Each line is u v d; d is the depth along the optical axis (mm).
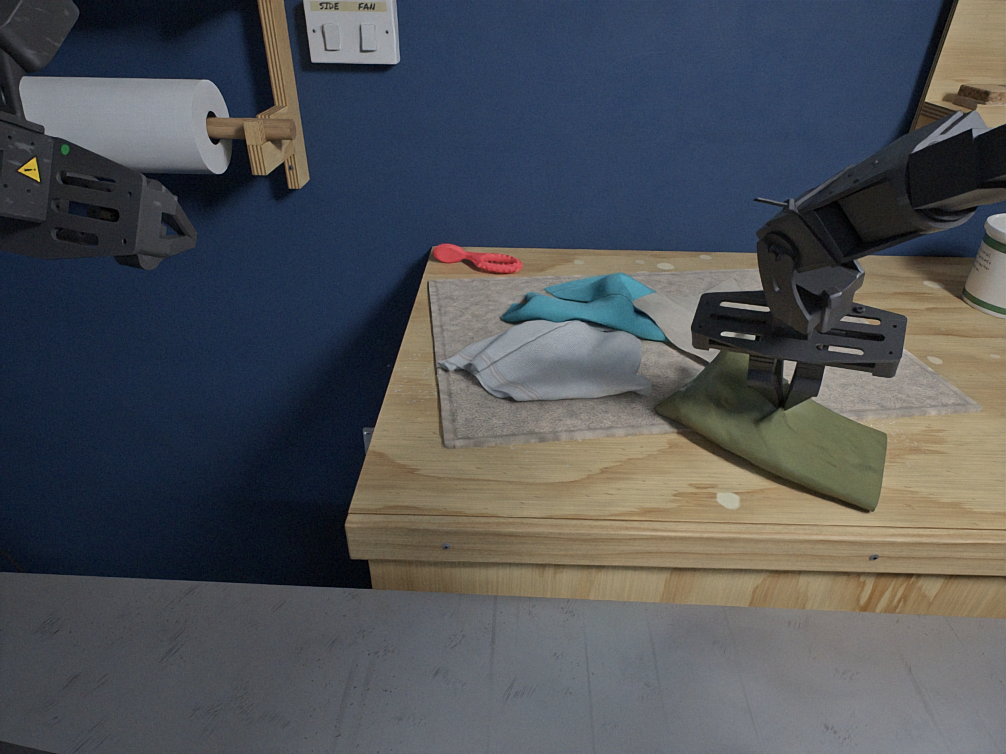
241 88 905
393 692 428
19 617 473
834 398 656
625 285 800
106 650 451
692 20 848
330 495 1318
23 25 308
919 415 638
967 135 277
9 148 323
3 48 309
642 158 945
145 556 1428
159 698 422
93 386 1184
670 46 865
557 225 1002
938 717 419
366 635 464
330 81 897
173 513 1355
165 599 489
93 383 1180
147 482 1309
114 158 779
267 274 1057
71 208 1003
